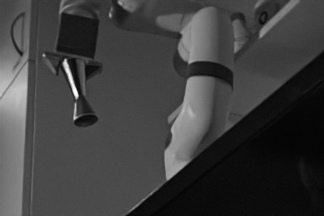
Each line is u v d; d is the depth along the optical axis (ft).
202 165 2.980
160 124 6.136
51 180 5.390
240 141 2.785
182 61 4.878
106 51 6.223
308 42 5.237
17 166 5.453
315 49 5.309
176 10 4.982
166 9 4.967
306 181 3.046
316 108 2.586
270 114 2.658
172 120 6.011
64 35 4.587
